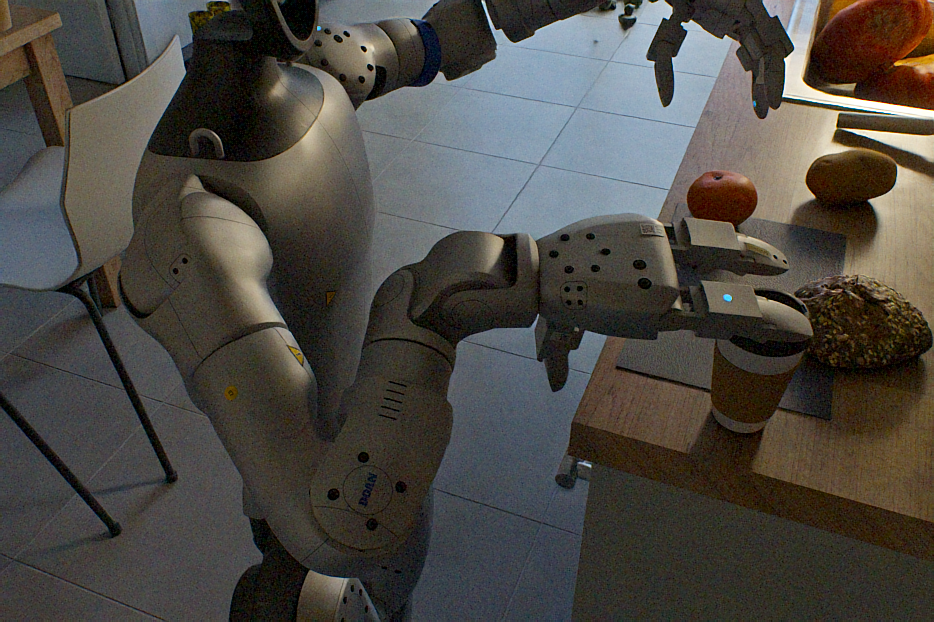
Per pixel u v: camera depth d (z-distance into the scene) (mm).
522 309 528
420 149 2923
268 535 849
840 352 720
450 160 2864
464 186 2734
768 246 584
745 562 707
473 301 524
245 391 482
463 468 1832
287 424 482
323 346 665
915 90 1334
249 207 566
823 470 647
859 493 630
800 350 610
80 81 3344
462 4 845
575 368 2075
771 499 655
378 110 3151
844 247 873
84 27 3196
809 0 1427
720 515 686
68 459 1851
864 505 625
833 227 903
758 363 615
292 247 590
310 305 626
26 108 3161
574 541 1688
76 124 1371
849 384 719
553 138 2984
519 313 530
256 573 823
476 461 1847
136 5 3123
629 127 3049
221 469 1830
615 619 822
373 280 2348
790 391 711
